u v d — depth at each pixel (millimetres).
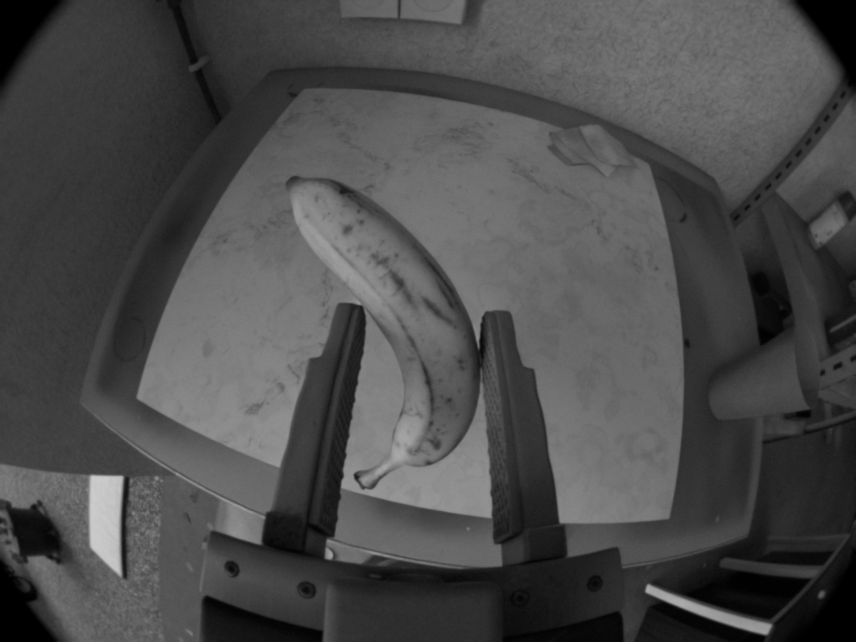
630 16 232
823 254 310
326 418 104
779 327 489
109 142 292
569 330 280
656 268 313
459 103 388
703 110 308
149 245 290
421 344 134
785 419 587
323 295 278
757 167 330
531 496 86
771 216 334
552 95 411
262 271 283
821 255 305
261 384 248
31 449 190
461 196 324
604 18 254
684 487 230
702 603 505
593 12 252
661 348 279
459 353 136
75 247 292
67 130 189
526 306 285
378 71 418
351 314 138
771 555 677
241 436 231
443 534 218
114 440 423
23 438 175
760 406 185
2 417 133
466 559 210
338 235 124
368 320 272
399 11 300
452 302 132
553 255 306
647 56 279
